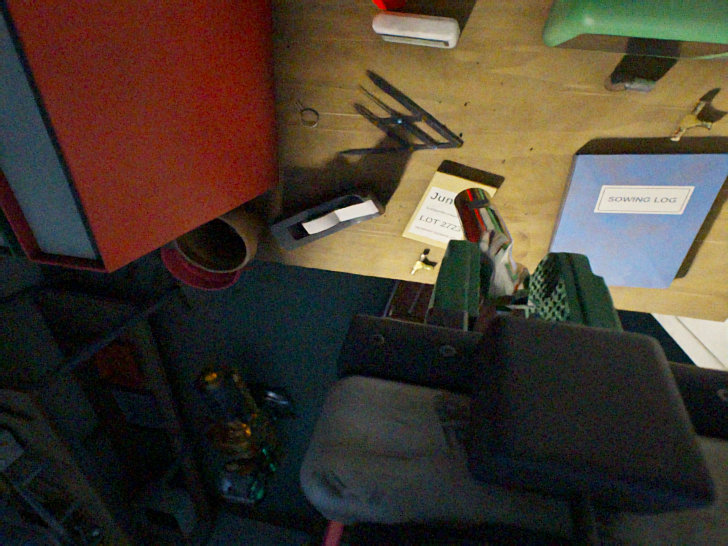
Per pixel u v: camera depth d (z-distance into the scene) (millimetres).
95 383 2299
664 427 62
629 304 547
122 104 264
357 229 570
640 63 391
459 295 120
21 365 1988
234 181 431
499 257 151
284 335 2045
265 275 1832
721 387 89
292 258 627
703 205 441
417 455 78
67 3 214
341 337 1963
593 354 73
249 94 423
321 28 432
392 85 450
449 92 442
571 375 70
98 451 2660
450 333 102
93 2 229
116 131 264
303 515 3298
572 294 121
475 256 136
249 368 2275
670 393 67
